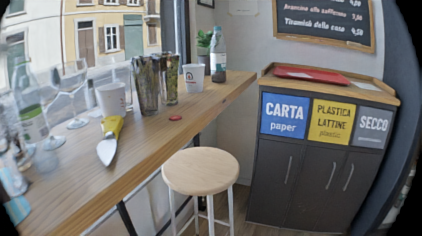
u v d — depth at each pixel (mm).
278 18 1208
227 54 1468
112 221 727
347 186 886
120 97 486
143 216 930
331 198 954
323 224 1023
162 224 1101
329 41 1088
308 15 1104
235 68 1477
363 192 838
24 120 230
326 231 1026
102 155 321
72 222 196
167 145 399
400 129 639
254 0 1239
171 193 825
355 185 858
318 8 1052
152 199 995
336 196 935
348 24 983
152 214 1002
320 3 1031
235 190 1702
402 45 586
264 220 1223
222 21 1397
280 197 1111
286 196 1091
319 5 1040
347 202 906
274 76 1007
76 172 289
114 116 467
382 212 608
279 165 1052
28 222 155
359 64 1038
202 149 950
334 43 1024
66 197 227
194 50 1245
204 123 545
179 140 439
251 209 1239
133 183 315
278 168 1060
